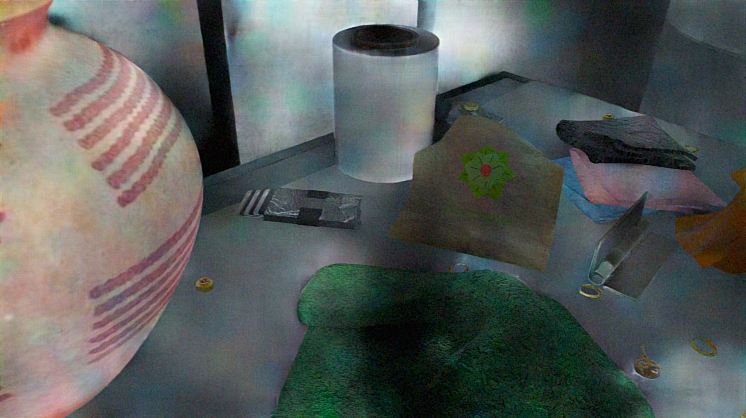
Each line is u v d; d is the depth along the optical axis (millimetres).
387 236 512
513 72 1009
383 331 409
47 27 279
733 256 488
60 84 259
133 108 283
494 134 561
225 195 569
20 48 257
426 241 501
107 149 259
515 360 343
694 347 405
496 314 374
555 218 520
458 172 540
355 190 577
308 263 479
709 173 616
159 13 563
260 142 707
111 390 370
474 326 390
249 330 416
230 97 601
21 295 232
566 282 464
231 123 614
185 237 305
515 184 527
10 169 229
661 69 1058
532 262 476
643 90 1413
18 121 238
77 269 244
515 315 358
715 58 926
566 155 646
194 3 582
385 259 485
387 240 507
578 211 551
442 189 548
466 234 505
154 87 319
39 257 233
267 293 448
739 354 404
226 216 535
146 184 272
